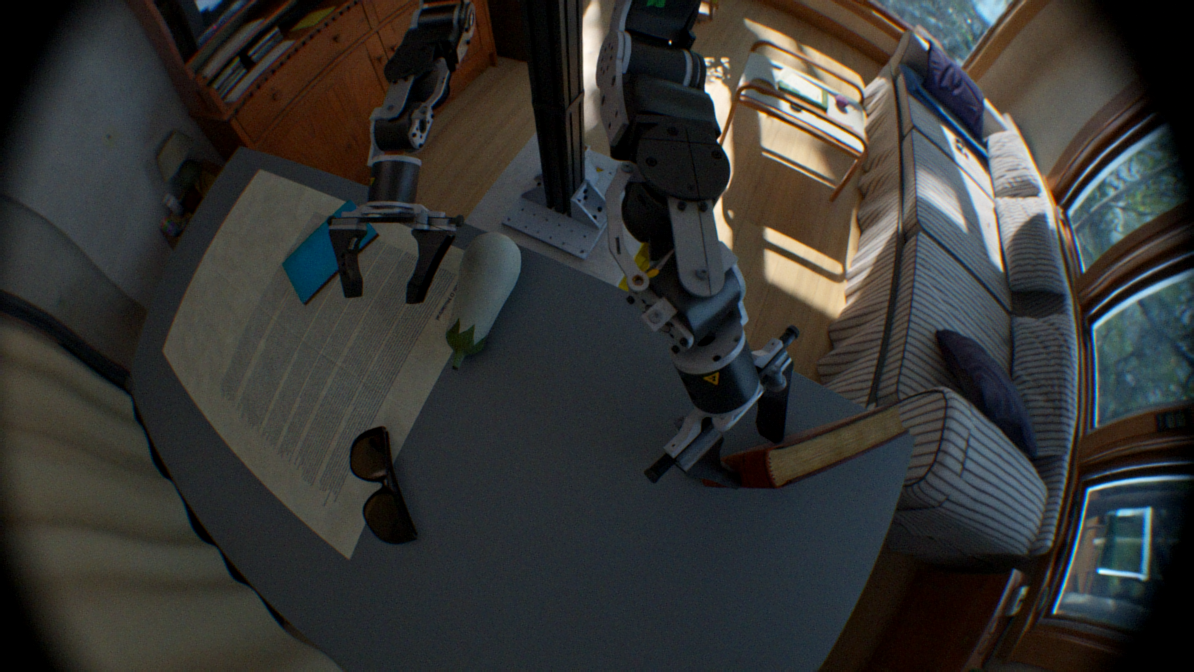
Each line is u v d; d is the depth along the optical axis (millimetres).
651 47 298
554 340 564
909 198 1110
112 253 642
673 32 315
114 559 121
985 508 544
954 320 924
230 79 669
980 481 550
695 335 261
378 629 449
